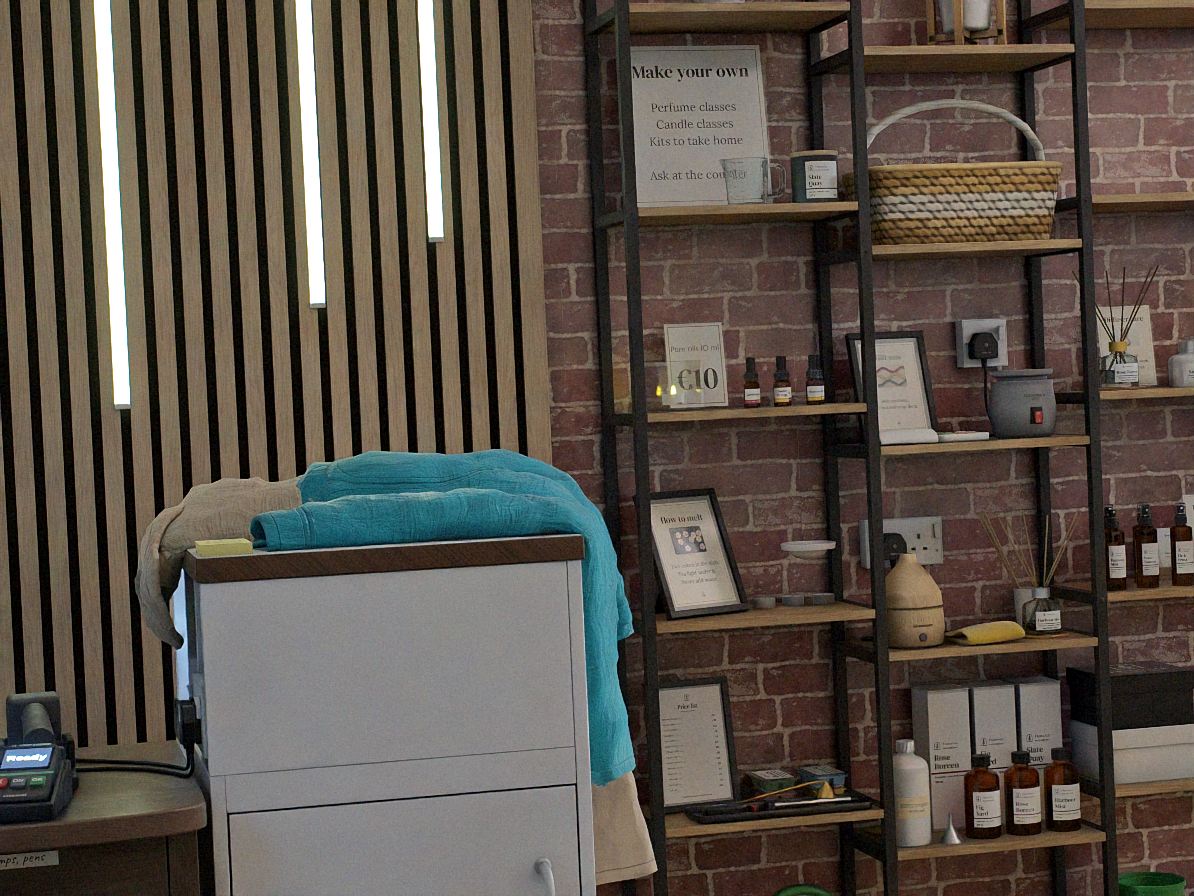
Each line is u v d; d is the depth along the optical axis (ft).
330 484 9.872
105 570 12.950
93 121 12.856
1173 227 14.461
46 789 8.650
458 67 13.318
